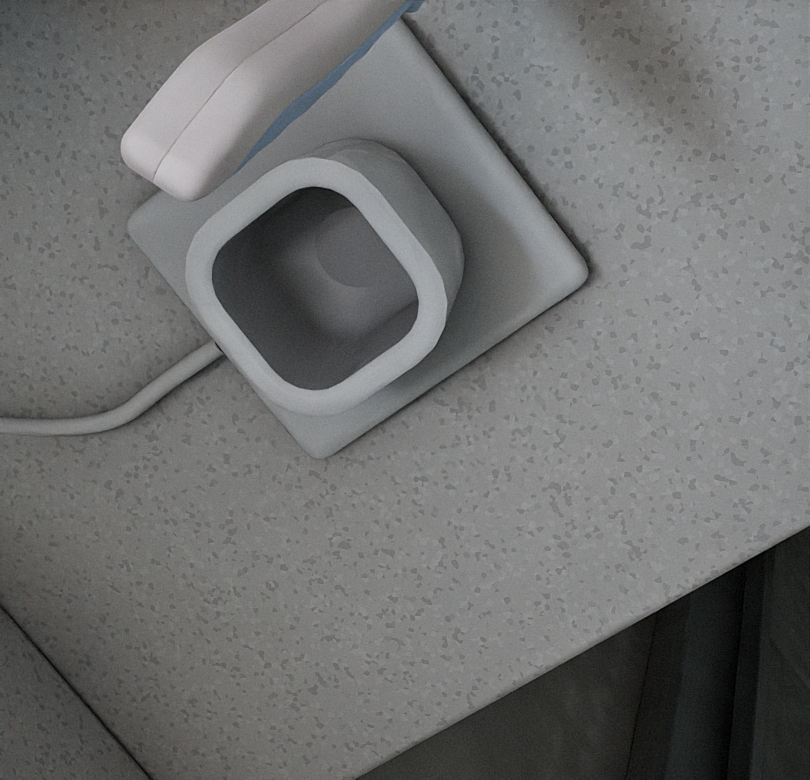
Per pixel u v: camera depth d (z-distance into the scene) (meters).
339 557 0.340
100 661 0.365
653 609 0.326
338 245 0.300
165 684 0.363
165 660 0.361
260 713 0.360
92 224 0.325
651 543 0.320
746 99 0.284
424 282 0.269
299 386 0.283
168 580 0.352
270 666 0.354
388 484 0.330
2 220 0.329
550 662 0.337
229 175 0.182
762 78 0.282
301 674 0.353
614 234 0.299
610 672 0.638
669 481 0.315
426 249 0.268
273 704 0.358
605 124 0.292
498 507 0.326
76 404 0.341
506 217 0.294
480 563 0.332
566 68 0.290
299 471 0.334
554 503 0.322
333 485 0.333
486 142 0.292
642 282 0.301
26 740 0.348
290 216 0.298
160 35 0.306
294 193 0.282
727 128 0.287
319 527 0.338
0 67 0.317
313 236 0.301
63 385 0.341
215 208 0.308
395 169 0.281
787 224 0.290
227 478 0.339
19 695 0.353
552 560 0.327
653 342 0.305
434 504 0.329
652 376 0.307
